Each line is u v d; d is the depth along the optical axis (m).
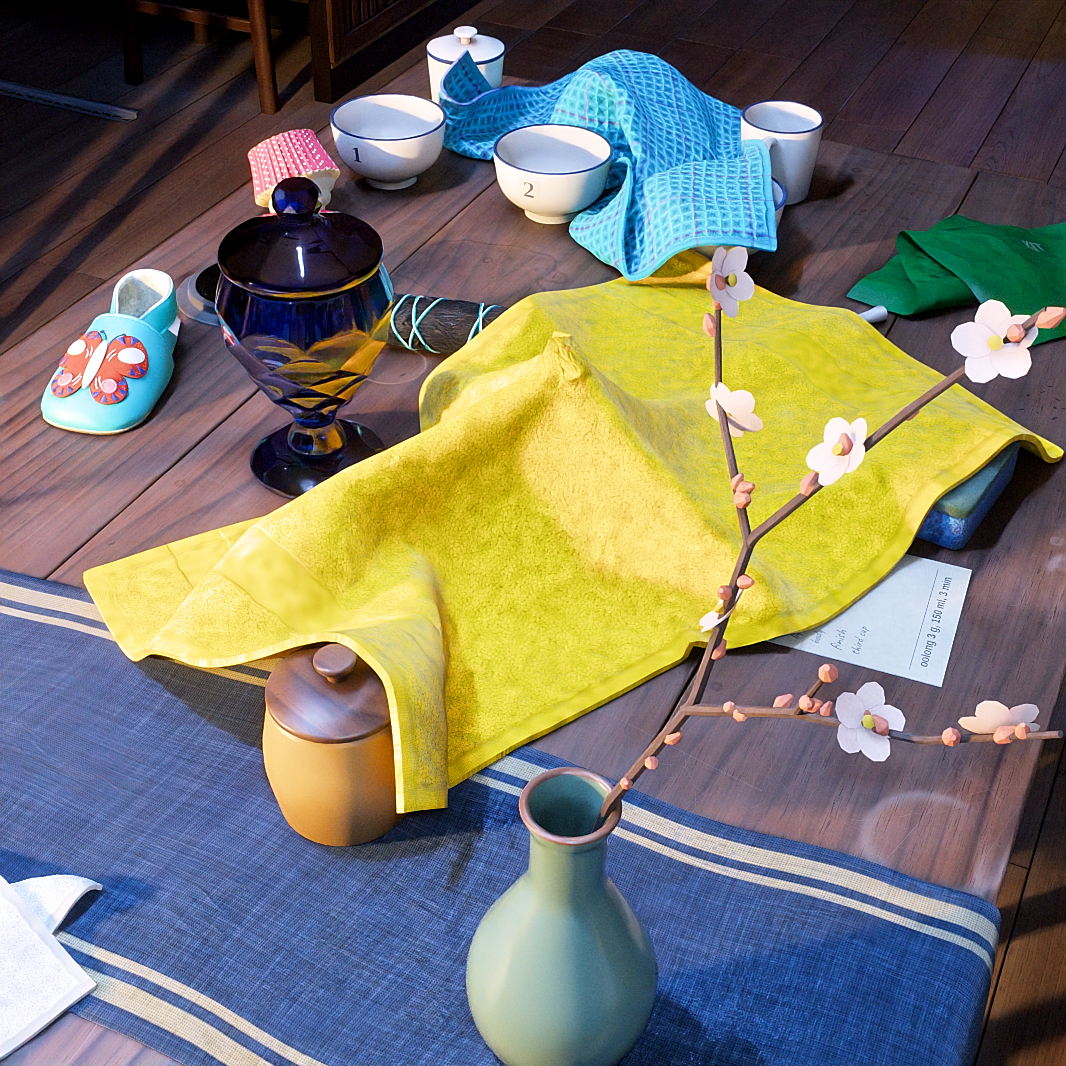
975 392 1.058
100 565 0.898
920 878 0.728
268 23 3.116
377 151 1.240
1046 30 3.651
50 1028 0.658
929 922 0.705
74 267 2.685
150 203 2.879
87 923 0.699
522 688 0.818
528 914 0.583
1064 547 0.926
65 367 1.014
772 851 0.738
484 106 1.347
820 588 0.885
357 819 0.718
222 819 0.749
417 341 1.074
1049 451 0.996
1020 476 0.982
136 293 1.076
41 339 1.092
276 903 0.710
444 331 1.063
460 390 0.960
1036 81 3.407
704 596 0.859
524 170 1.193
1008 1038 1.511
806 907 0.712
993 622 0.872
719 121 1.325
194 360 1.074
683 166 1.195
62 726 0.795
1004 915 1.627
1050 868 1.678
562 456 0.864
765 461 0.983
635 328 1.109
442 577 0.857
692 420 0.993
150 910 0.705
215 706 0.808
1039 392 1.059
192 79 3.339
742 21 3.666
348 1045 0.652
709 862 0.732
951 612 0.877
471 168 1.320
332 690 0.703
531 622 0.850
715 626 0.507
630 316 1.120
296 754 0.699
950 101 3.312
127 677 0.824
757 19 3.678
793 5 3.756
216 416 1.020
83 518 0.933
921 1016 0.665
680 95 1.291
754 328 1.101
